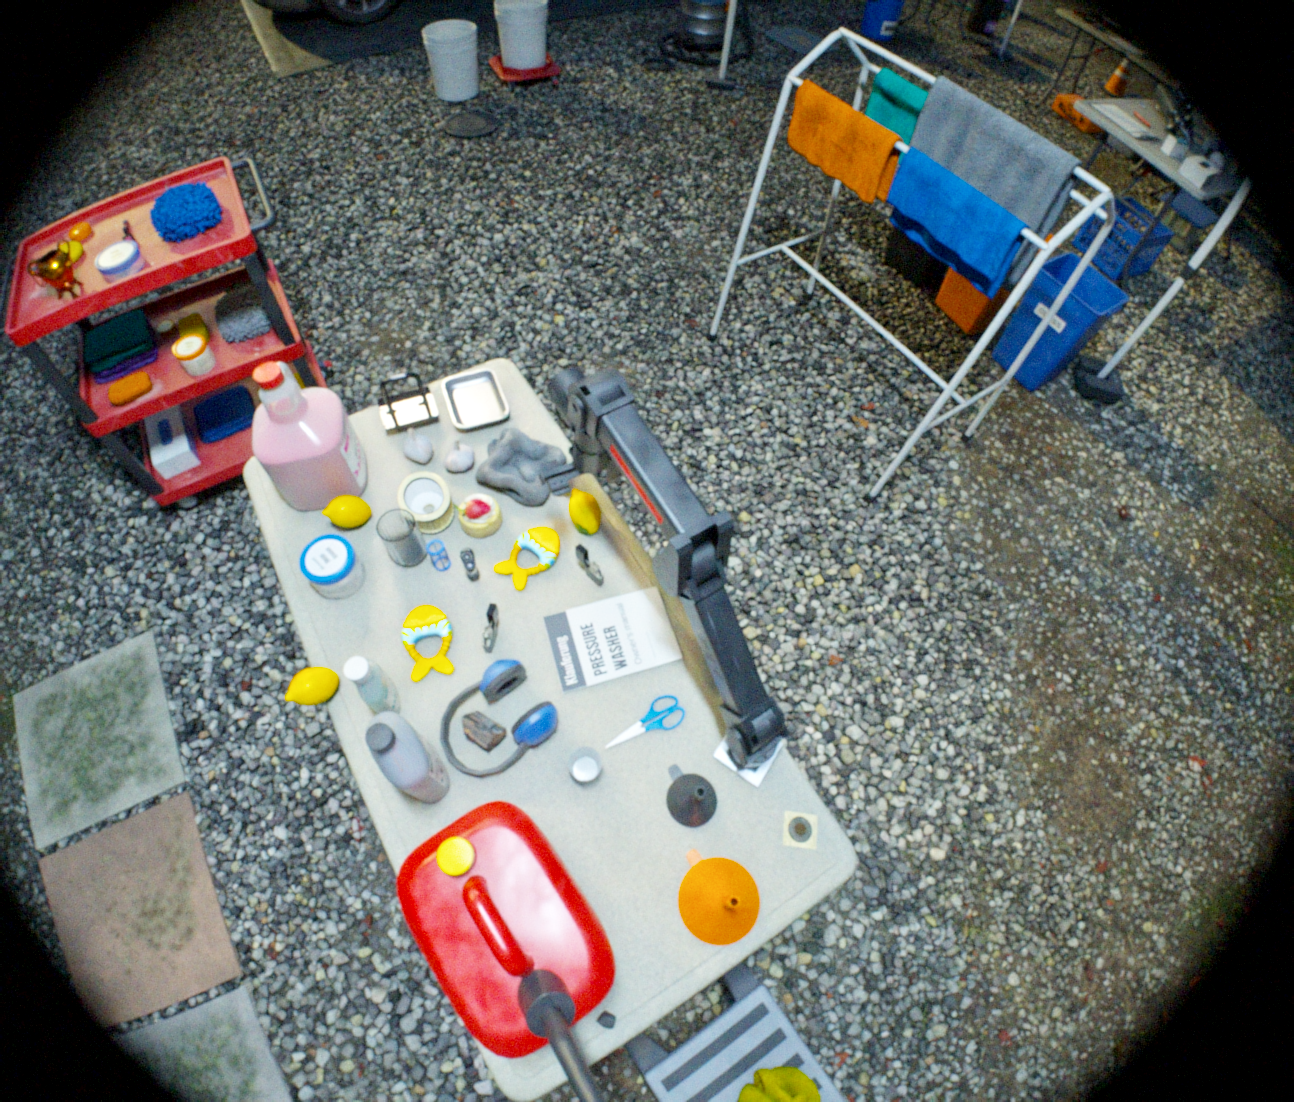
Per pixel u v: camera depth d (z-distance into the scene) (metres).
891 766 1.717
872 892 1.544
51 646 1.717
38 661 1.688
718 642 0.819
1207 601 2.042
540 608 1.083
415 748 0.792
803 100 1.666
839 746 1.744
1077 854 1.607
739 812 0.936
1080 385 2.493
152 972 1.320
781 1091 0.969
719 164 3.210
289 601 1.062
